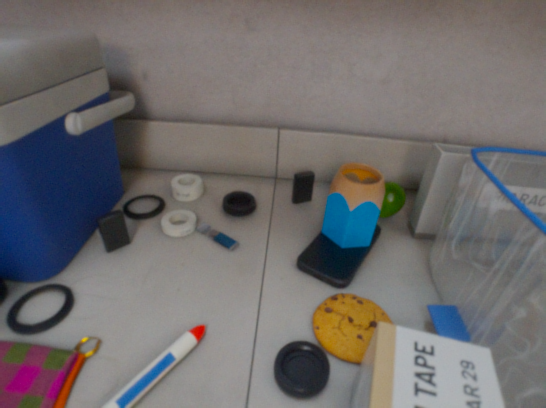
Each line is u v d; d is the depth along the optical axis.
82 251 0.434
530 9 0.472
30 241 0.349
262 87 0.568
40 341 0.316
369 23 0.500
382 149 0.597
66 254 0.404
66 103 0.371
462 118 0.574
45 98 0.335
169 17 0.509
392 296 0.405
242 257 0.450
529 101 0.548
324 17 0.499
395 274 0.439
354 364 0.324
